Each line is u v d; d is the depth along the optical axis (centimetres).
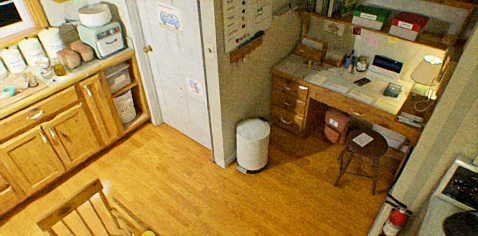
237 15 213.5
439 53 239.2
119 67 288.3
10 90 223.9
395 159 297.1
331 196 266.1
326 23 285.6
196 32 230.5
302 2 283.7
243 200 264.4
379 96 250.3
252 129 264.4
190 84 270.0
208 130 291.8
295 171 287.8
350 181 278.0
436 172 156.5
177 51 256.6
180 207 259.8
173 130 332.8
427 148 152.7
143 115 333.1
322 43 293.8
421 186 166.5
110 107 287.5
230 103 255.2
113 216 176.4
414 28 218.9
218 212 255.7
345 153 304.1
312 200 263.4
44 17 265.4
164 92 308.5
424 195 168.3
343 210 255.4
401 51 256.5
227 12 203.8
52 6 268.8
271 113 320.8
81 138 274.3
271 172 287.3
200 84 260.6
